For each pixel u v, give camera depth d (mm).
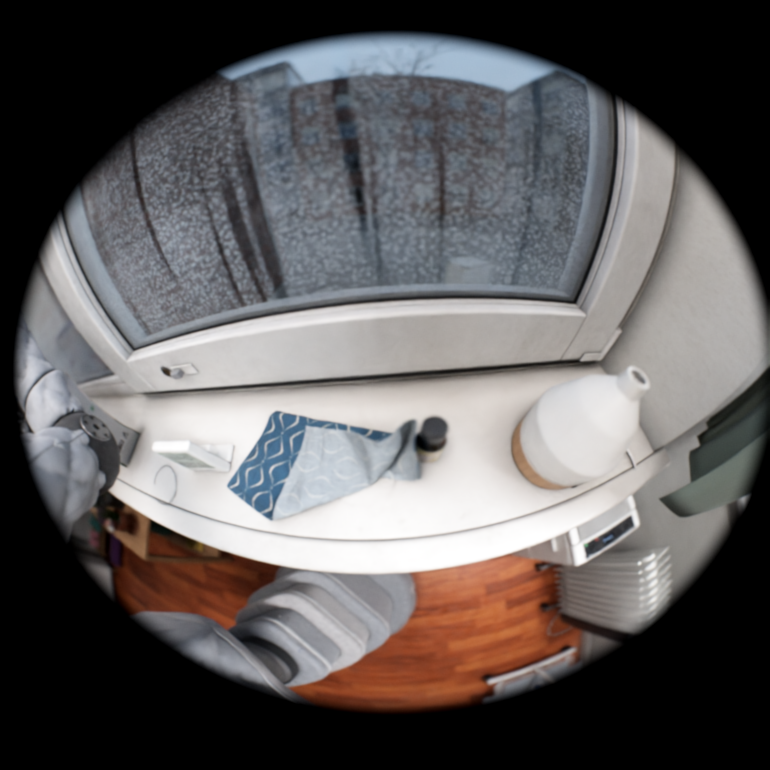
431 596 539
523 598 451
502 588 519
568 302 207
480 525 154
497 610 432
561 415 138
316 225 140
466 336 213
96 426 75
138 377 210
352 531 157
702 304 76
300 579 344
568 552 335
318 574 364
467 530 154
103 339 136
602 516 364
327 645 140
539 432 152
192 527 133
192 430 228
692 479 81
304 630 160
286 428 228
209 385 243
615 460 106
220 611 323
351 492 183
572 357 253
